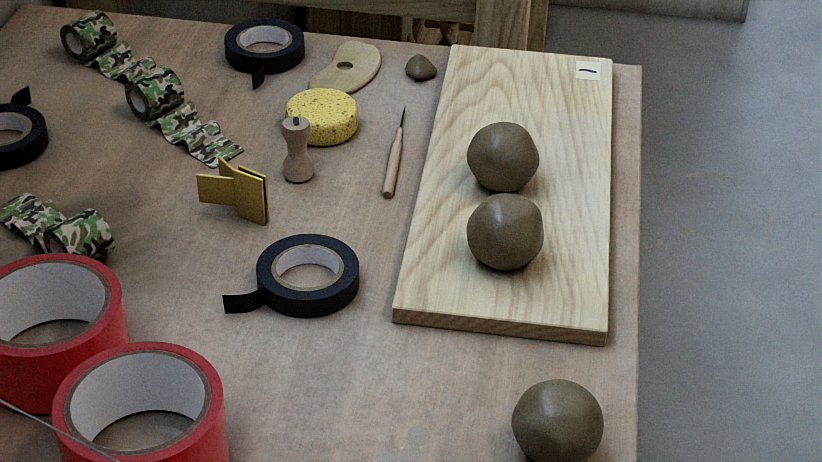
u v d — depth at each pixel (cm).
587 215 103.5
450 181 107.0
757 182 240.7
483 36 137.2
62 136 114.1
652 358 200.5
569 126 114.4
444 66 126.1
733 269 219.2
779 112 261.4
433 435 85.8
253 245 102.0
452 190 105.9
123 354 82.8
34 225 101.7
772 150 249.8
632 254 102.4
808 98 266.2
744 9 290.7
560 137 112.9
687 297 212.8
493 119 115.0
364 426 86.3
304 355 91.8
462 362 91.6
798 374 198.4
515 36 136.6
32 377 83.7
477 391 89.3
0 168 109.3
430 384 89.7
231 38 125.6
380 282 98.7
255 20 128.6
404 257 98.5
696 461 183.2
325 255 99.2
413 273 96.9
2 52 126.1
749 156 247.9
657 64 276.3
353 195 107.9
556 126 114.4
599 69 122.8
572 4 297.3
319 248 99.1
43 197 106.6
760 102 264.4
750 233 227.6
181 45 128.1
